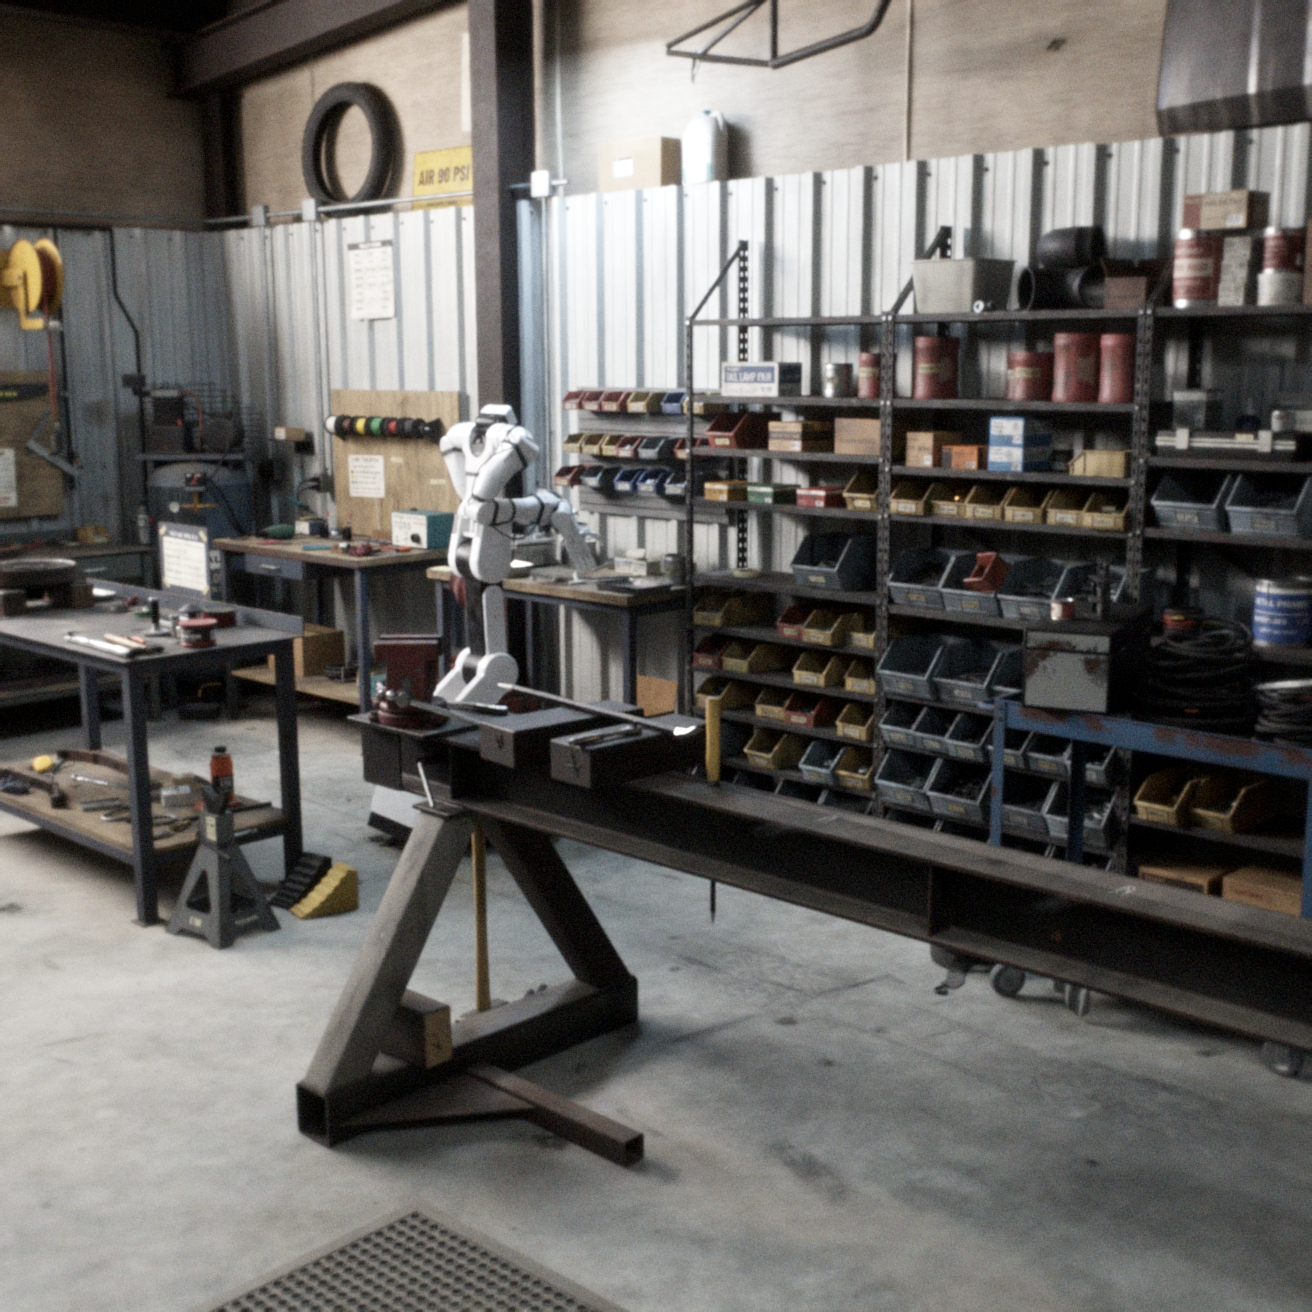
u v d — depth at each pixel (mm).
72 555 7703
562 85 7006
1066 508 5144
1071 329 5337
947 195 5592
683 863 3420
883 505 5478
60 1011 4500
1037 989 4628
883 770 5604
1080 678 4242
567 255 6915
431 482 7682
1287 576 4792
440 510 7664
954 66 5666
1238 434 4606
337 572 7617
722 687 6250
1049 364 5058
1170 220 5053
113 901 5412
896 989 4632
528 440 5781
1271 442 4539
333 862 5822
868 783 5663
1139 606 4642
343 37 7688
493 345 7050
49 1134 3786
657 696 6606
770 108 6242
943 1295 3122
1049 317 4958
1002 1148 3700
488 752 3671
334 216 8014
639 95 6696
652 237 6563
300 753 7432
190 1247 3302
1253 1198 3476
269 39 8003
